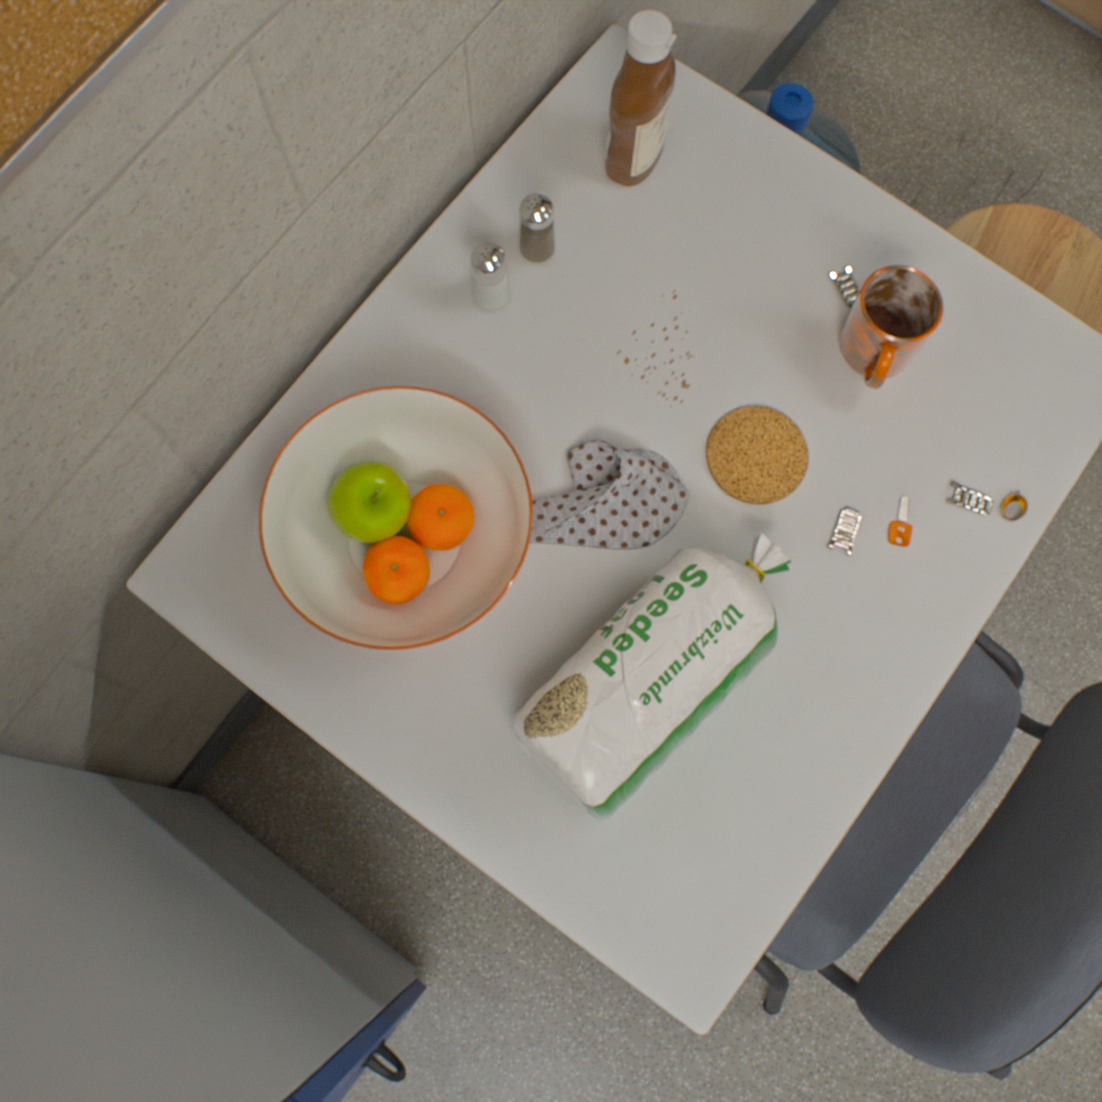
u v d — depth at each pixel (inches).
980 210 59.76
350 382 45.65
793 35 78.93
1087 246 59.25
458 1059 66.33
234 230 36.91
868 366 44.56
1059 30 83.23
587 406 45.35
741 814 41.56
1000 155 80.57
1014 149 80.69
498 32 43.48
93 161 29.19
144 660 52.29
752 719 42.38
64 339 32.84
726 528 44.13
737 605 38.42
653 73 41.51
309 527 43.09
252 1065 31.85
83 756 52.93
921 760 52.51
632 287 46.58
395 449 43.95
